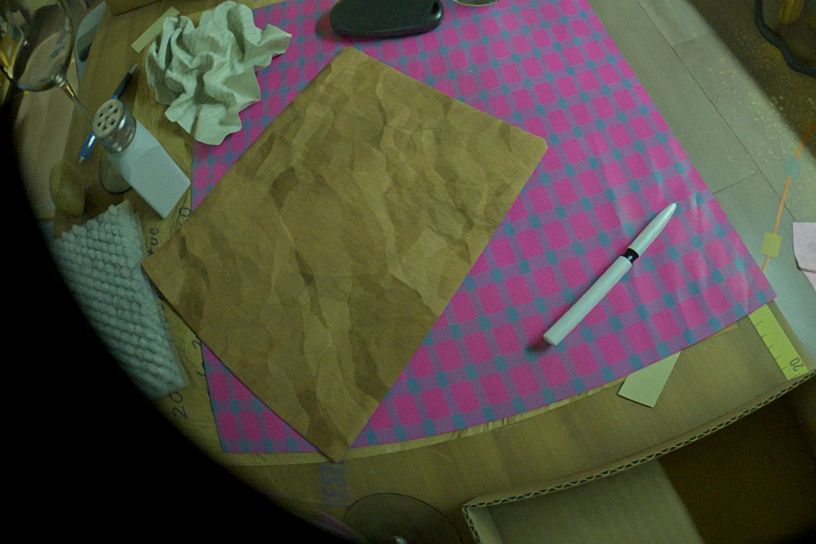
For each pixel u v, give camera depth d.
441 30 0.481
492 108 0.418
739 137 1.427
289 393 0.220
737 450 0.213
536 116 0.414
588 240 0.335
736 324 0.286
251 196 0.328
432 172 0.367
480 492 0.193
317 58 0.444
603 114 0.418
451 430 0.224
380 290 0.291
